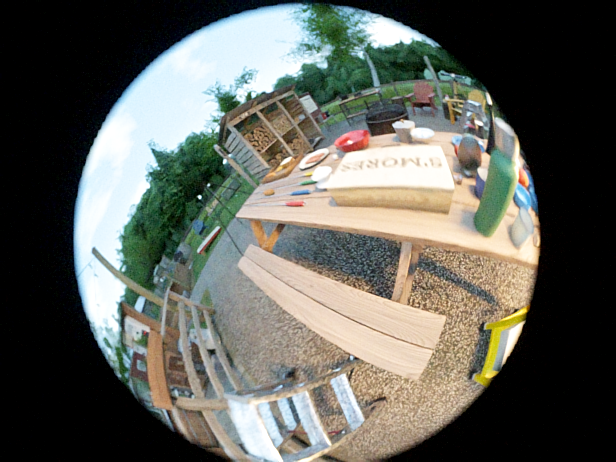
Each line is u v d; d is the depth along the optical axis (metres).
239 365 1.108
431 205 0.277
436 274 0.698
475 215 0.179
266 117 2.834
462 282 0.529
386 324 0.448
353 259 1.183
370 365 0.627
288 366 0.898
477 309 0.348
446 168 0.222
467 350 0.248
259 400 0.248
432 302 0.627
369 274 1.028
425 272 0.762
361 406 0.430
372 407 0.342
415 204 0.312
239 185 6.996
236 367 1.108
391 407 0.318
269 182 1.247
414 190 0.279
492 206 0.101
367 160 0.428
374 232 0.394
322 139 3.768
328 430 0.339
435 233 0.266
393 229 0.350
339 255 1.288
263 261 1.145
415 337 0.345
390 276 0.918
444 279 0.640
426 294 0.683
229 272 2.349
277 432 0.202
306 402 0.315
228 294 1.991
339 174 0.472
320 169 0.583
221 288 2.232
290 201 0.774
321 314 0.636
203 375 1.035
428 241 0.280
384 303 0.503
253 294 1.654
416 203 0.307
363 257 1.137
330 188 0.459
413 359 0.294
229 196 6.713
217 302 2.073
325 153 0.882
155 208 17.398
